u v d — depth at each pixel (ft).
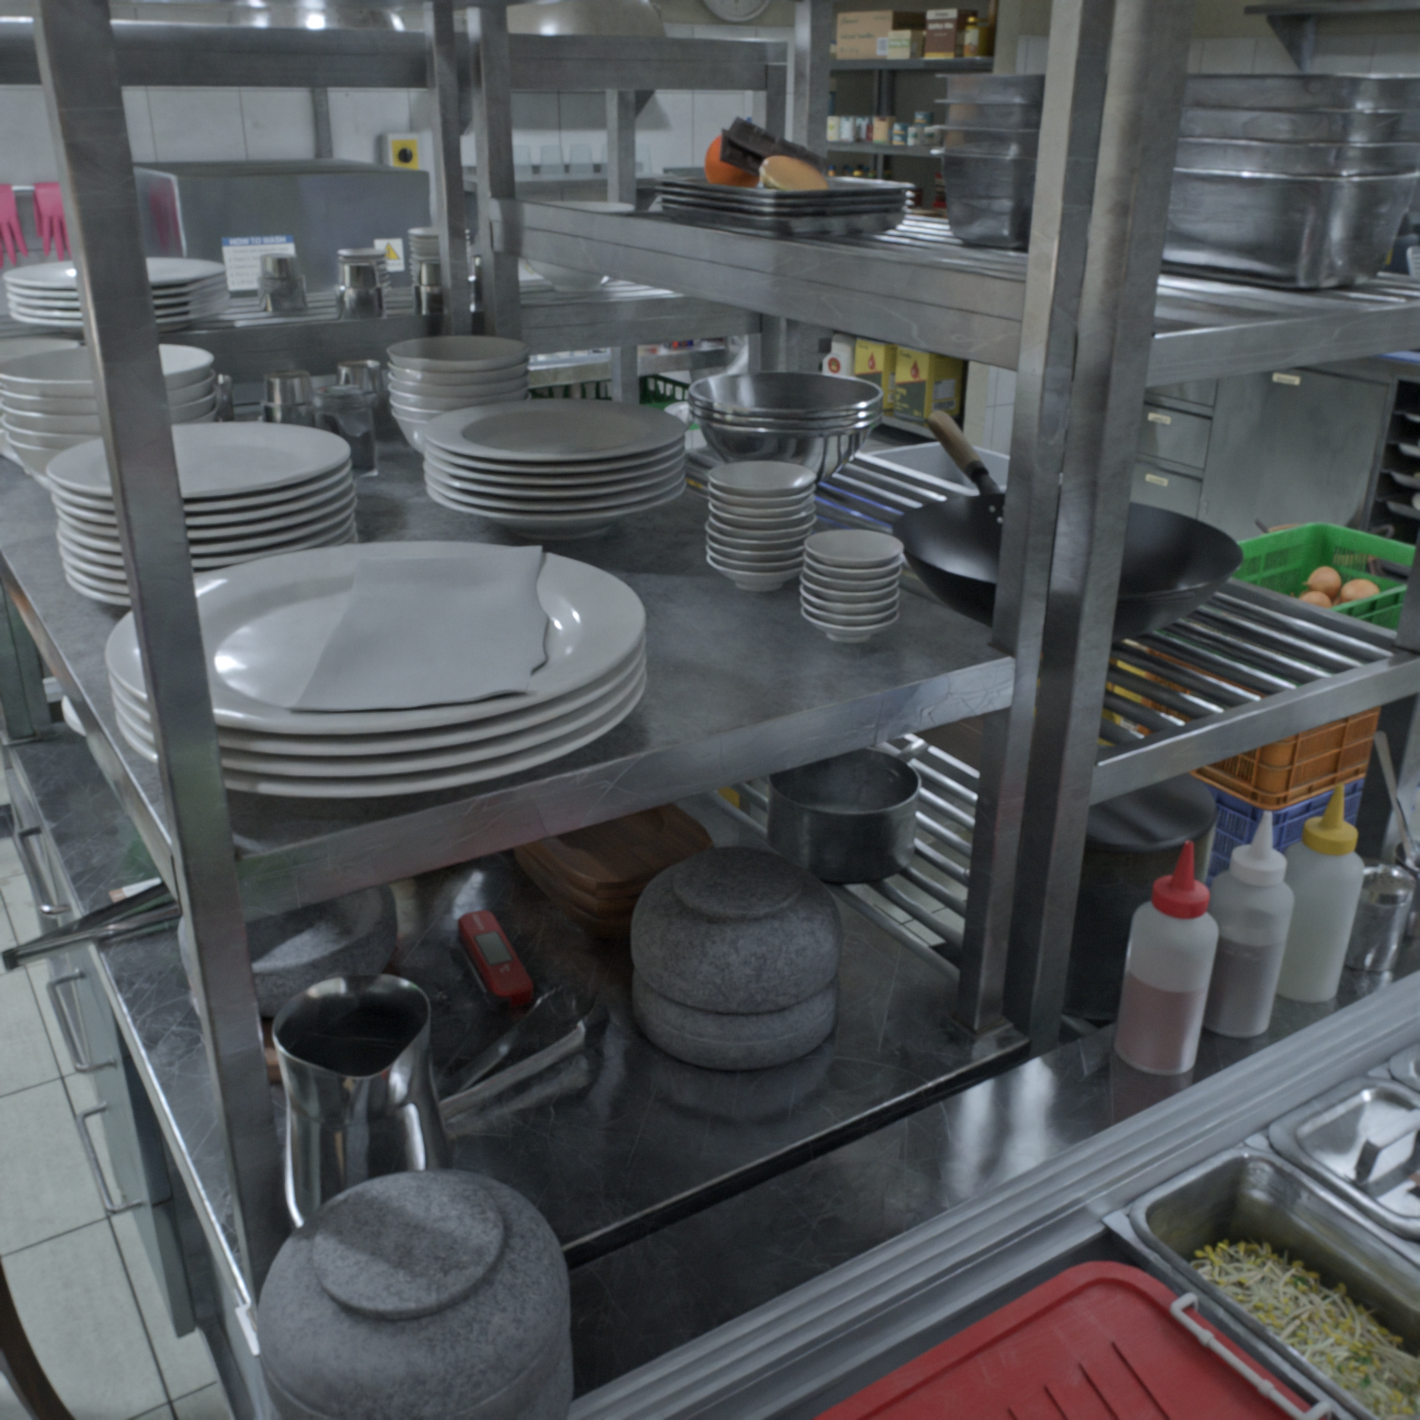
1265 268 4.319
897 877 10.400
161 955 4.492
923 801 6.783
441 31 5.839
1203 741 4.195
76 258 2.205
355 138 13.664
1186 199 4.476
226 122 13.002
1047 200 3.237
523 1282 2.770
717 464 7.062
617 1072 3.981
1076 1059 4.053
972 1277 3.565
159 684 2.468
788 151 5.933
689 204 5.977
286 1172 3.271
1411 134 4.187
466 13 13.821
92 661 3.563
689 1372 3.137
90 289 2.193
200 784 2.574
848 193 5.629
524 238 5.960
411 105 13.838
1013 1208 3.612
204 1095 3.875
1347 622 5.031
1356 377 14.984
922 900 10.110
